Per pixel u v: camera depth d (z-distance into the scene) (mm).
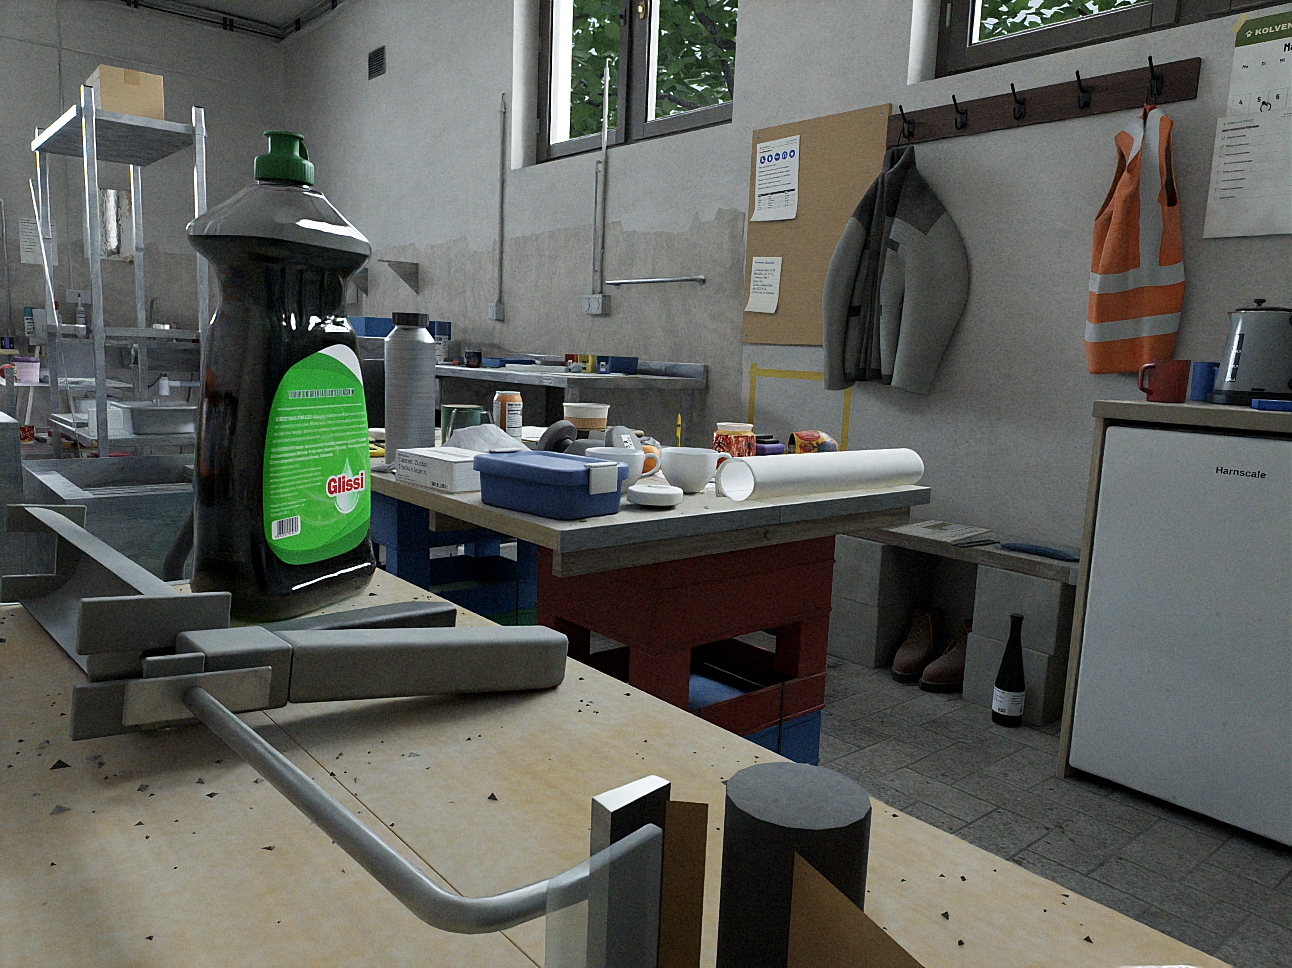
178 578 1044
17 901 260
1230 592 1889
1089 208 2633
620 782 347
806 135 3349
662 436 4069
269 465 504
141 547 2599
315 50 6614
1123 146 2498
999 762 2271
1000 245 2841
